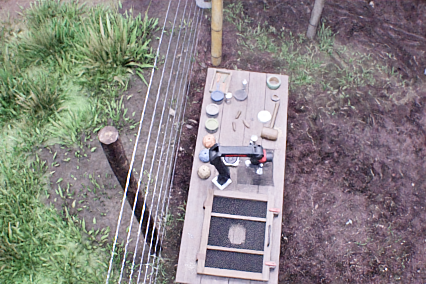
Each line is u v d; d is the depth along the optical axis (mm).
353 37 4562
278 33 4560
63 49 4442
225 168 2703
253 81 3284
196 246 2705
